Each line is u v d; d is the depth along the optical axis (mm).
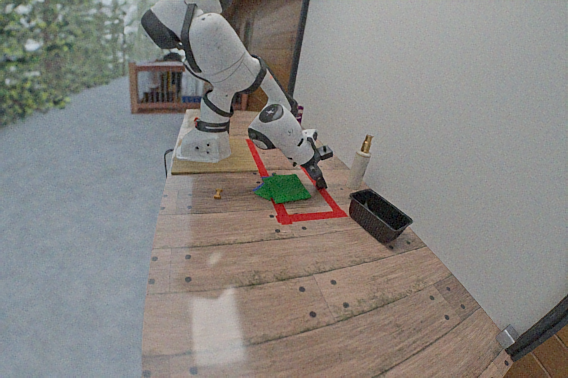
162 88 4173
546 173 298
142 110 3926
